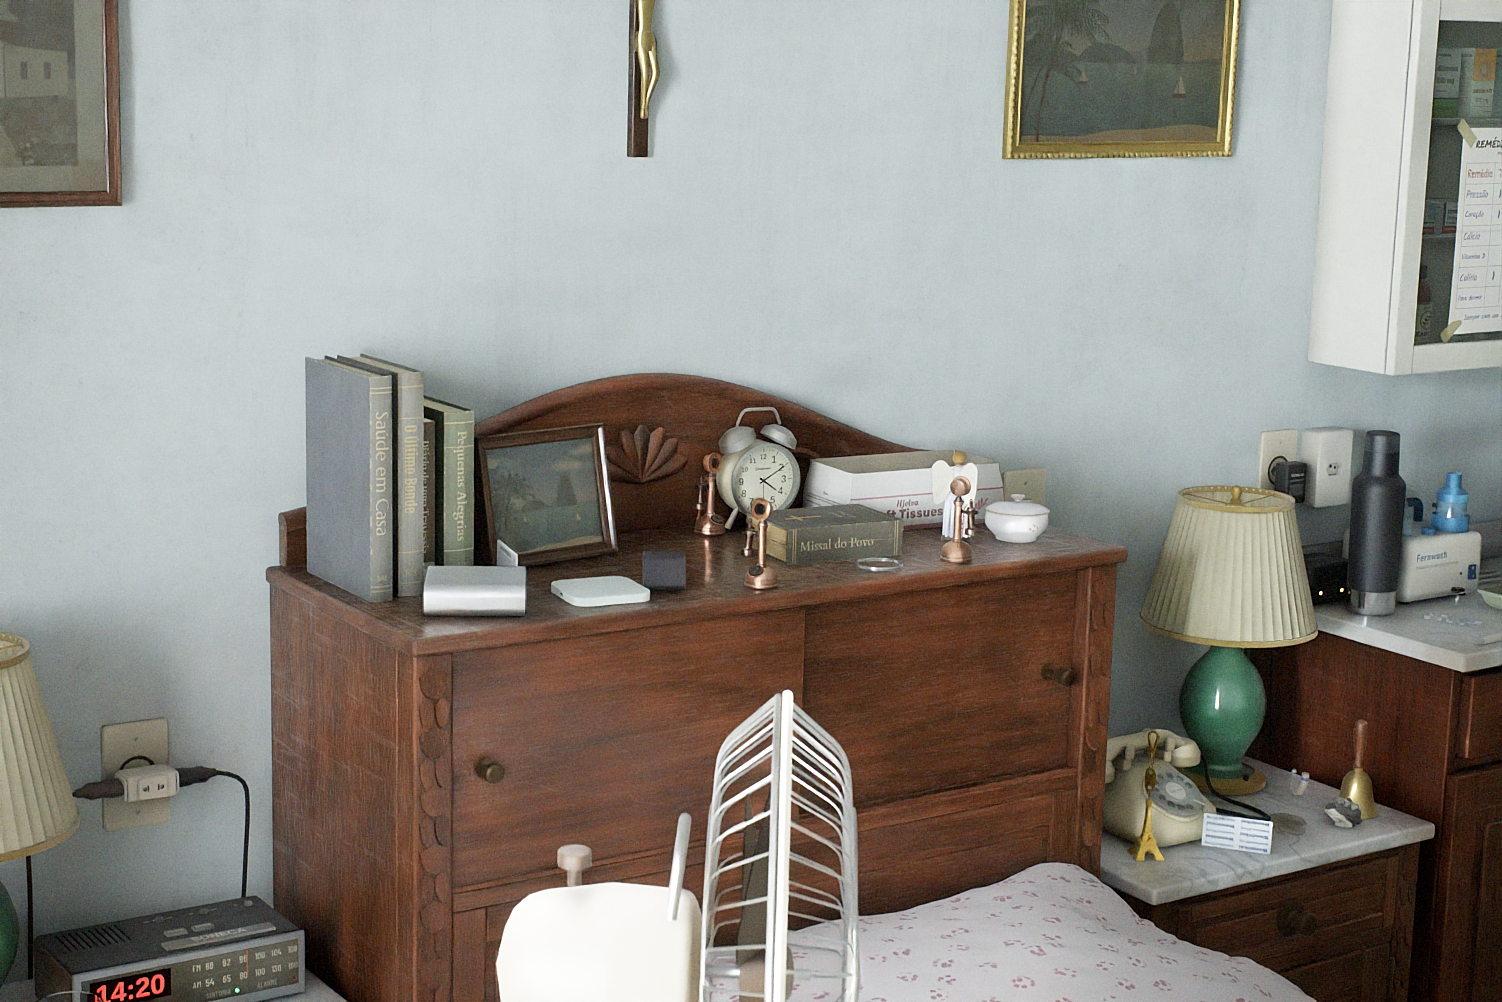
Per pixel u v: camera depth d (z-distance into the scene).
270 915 2.608
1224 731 3.330
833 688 2.754
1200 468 3.509
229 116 2.599
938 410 3.217
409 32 2.699
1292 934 3.137
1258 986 2.608
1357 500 3.451
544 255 2.843
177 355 2.612
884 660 2.789
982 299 3.226
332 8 2.643
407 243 2.742
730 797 2.679
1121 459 3.418
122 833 2.671
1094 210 3.310
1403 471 3.758
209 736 2.709
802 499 3.081
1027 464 3.321
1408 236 3.425
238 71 2.596
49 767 2.368
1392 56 3.409
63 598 2.587
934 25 3.104
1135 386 3.409
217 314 2.629
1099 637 2.938
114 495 2.599
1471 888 3.380
